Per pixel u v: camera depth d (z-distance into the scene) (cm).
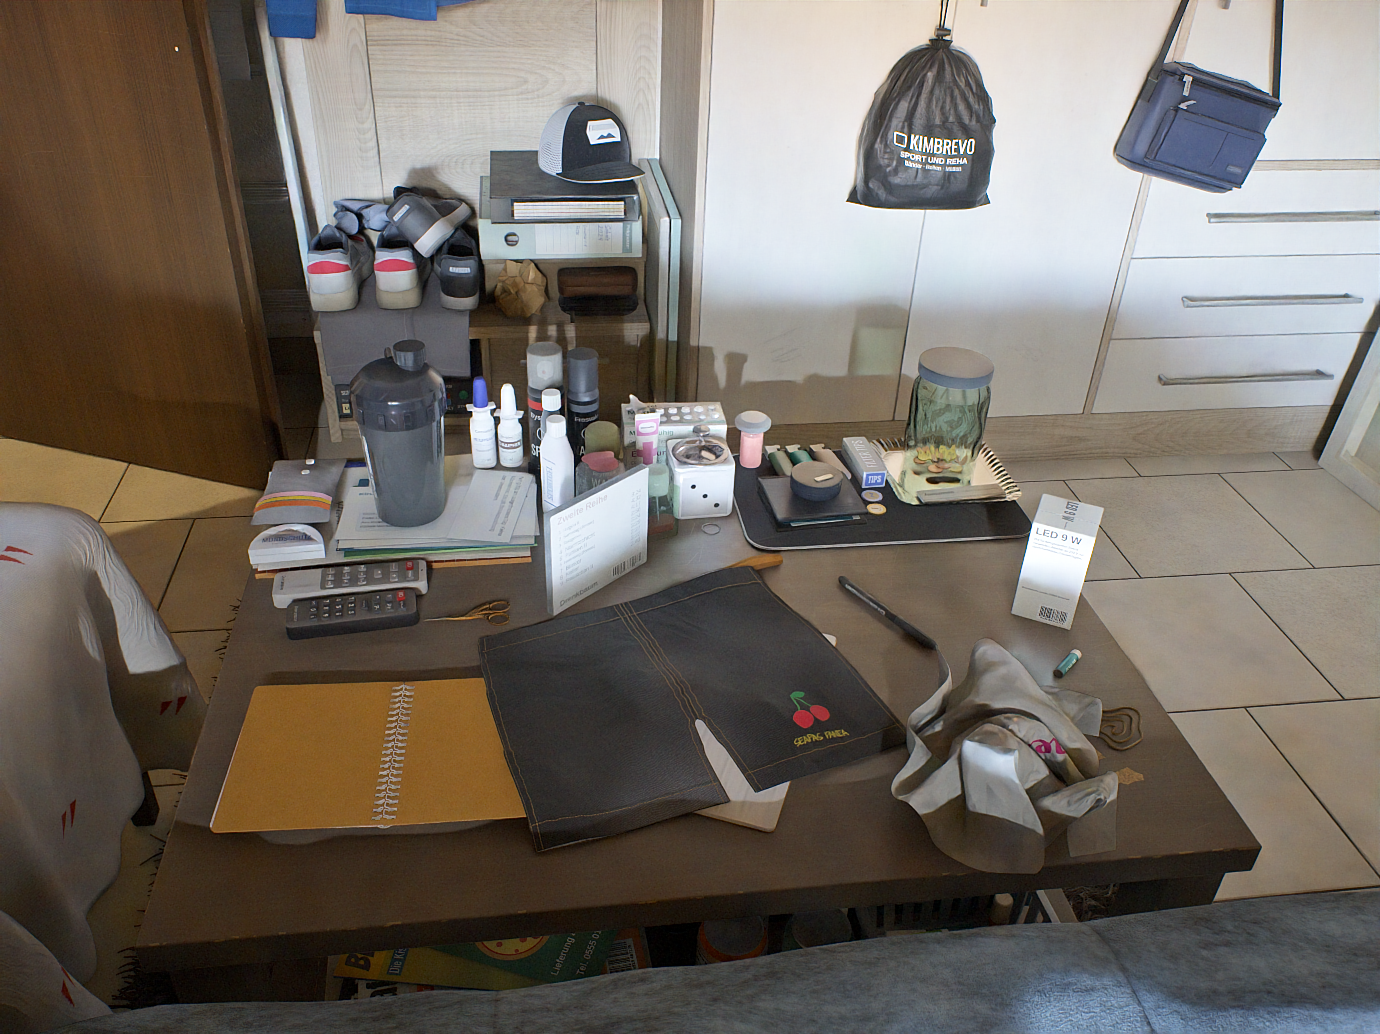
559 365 235.2
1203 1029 68.2
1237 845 96.1
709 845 94.4
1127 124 200.1
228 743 102.5
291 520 126.8
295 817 93.8
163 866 90.9
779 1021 68.7
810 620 120.1
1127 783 101.7
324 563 123.3
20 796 108.7
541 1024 69.1
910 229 208.1
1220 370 233.8
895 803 98.9
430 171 242.1
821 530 133.9
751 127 194.2
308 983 116.4
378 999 73.5
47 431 230.4
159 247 197.5
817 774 101.5
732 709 106.0
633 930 117.1
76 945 114.0
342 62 227.8
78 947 114.3
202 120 181.7
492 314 232.5
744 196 200.6
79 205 198.0
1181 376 233.4
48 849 115.5
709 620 118.4
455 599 121.3
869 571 127.9
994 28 190.5
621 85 237.2
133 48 178.7
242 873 90.5
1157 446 242.3
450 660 112.9
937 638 118.2
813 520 133.9
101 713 129.3
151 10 174.3
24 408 228.9
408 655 113.4
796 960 74.6
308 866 91.3
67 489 220.2
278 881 90.0
